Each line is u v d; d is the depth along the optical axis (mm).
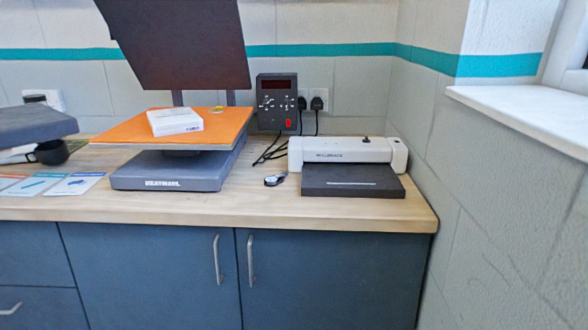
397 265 810
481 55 662
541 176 434
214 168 899
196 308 928
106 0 864
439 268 751
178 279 894
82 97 1360
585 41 592
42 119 870
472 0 627
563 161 399
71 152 1183
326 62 1218
